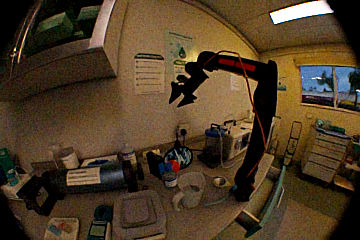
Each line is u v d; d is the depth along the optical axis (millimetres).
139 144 590
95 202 206
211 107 836
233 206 217
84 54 157
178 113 687
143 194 179
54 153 266
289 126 1148
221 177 339
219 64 244
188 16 543
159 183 369
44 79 128
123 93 488
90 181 218
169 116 658
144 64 506
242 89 1089
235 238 384
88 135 418
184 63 630
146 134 602
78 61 172
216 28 714
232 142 461
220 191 298
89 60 199
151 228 99
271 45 965
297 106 944
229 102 966
